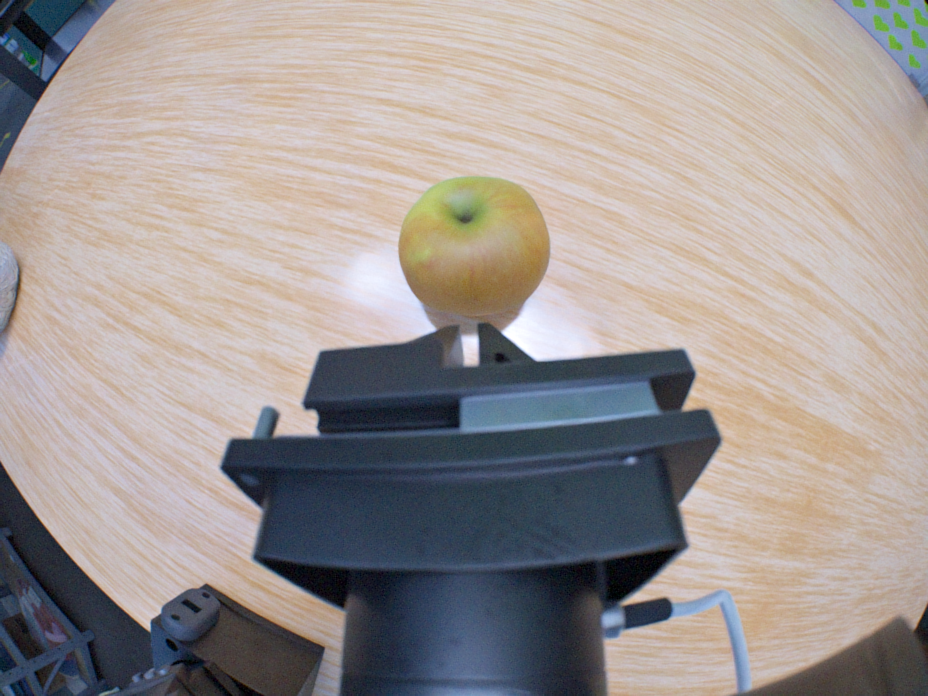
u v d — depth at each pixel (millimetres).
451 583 60
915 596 177
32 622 648
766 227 224
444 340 119
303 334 222
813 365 215
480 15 245
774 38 248
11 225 245
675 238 224
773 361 216
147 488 214
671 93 235
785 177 228
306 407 87
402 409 92
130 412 219
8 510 928
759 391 214
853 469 205
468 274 157
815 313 218
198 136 239
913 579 182
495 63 238
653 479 66
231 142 237
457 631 54
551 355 219
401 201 228
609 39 241
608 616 80
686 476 77
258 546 64
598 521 62
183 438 217
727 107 235
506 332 220
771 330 218
